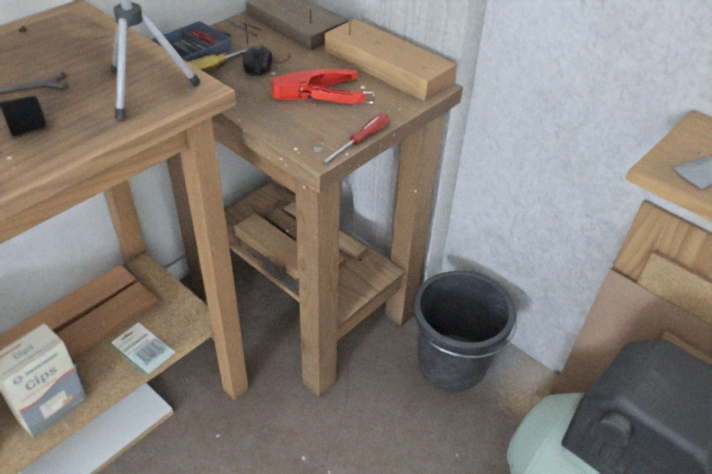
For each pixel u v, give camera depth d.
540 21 1.278
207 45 1.410
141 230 1.743
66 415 1.354
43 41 1.186
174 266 1.889
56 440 1.315
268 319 1.844
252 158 1.346
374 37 1.414
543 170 1.449
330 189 1.244
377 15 1.460
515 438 1.337
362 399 1.673
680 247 1.291
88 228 1.611
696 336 1.323
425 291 1.658
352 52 1.394
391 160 1.669
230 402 1.655
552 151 1.408
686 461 1.018
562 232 1.499
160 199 1.738
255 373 1.717
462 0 1.289
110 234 1.672
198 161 1.156
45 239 1.535
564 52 1.275
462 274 1.686
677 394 1.068
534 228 1.550
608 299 1.427
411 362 1.758
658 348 1.134
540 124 1.395
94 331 1.479
